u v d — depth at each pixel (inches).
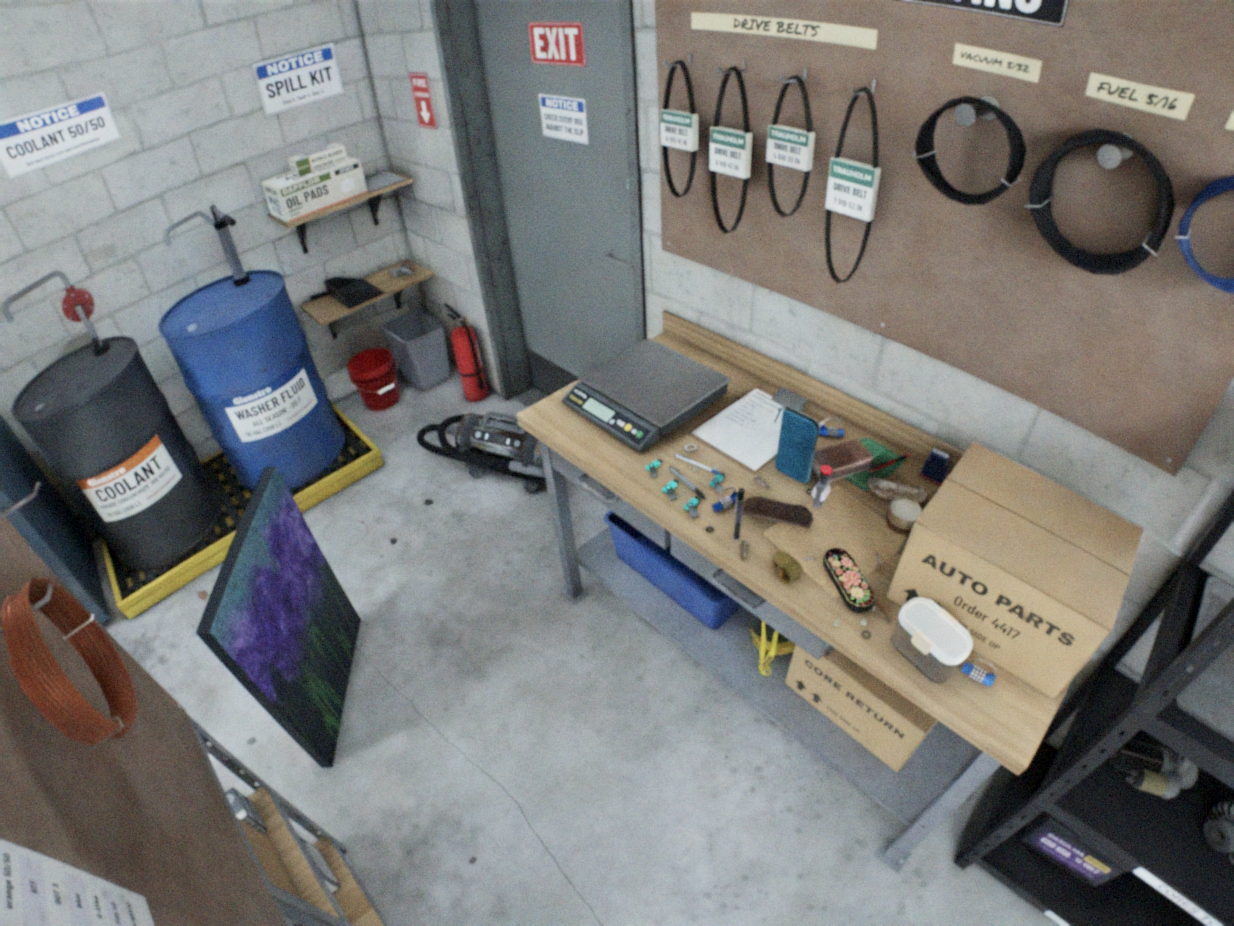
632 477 63.51
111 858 20.27
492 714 80.99
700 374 71.49
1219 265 33.53
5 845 15.36
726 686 82.23
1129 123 33.65
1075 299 43.07
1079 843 52.40
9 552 27.58
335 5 94.63
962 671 44.85
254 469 105.55
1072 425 49.02
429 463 118.76
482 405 131.30
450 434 115.20
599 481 65.34
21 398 80.25
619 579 86.67
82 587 85.46
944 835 64.89
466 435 109.79
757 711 79.24
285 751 77.19
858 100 48.02
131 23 74.68
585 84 78.88
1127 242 37.83
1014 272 45.94
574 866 66.28
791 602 51.43
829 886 62.44
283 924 32.37
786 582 52.47
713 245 68.98
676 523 58.66
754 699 72.35
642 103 66.31
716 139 58.23
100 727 22.17
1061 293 43.74
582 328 109.61
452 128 95.35
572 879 65.19
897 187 49.86
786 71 51.23
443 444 110.67
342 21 97.17
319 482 110.70
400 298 135.25
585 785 73.44
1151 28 29.88
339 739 78.60
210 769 40.56
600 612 92.22
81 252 85.78
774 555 53.92
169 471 92.79
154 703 37.88
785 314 67.70
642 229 77.33
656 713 80.03
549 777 74.37
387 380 128.98
